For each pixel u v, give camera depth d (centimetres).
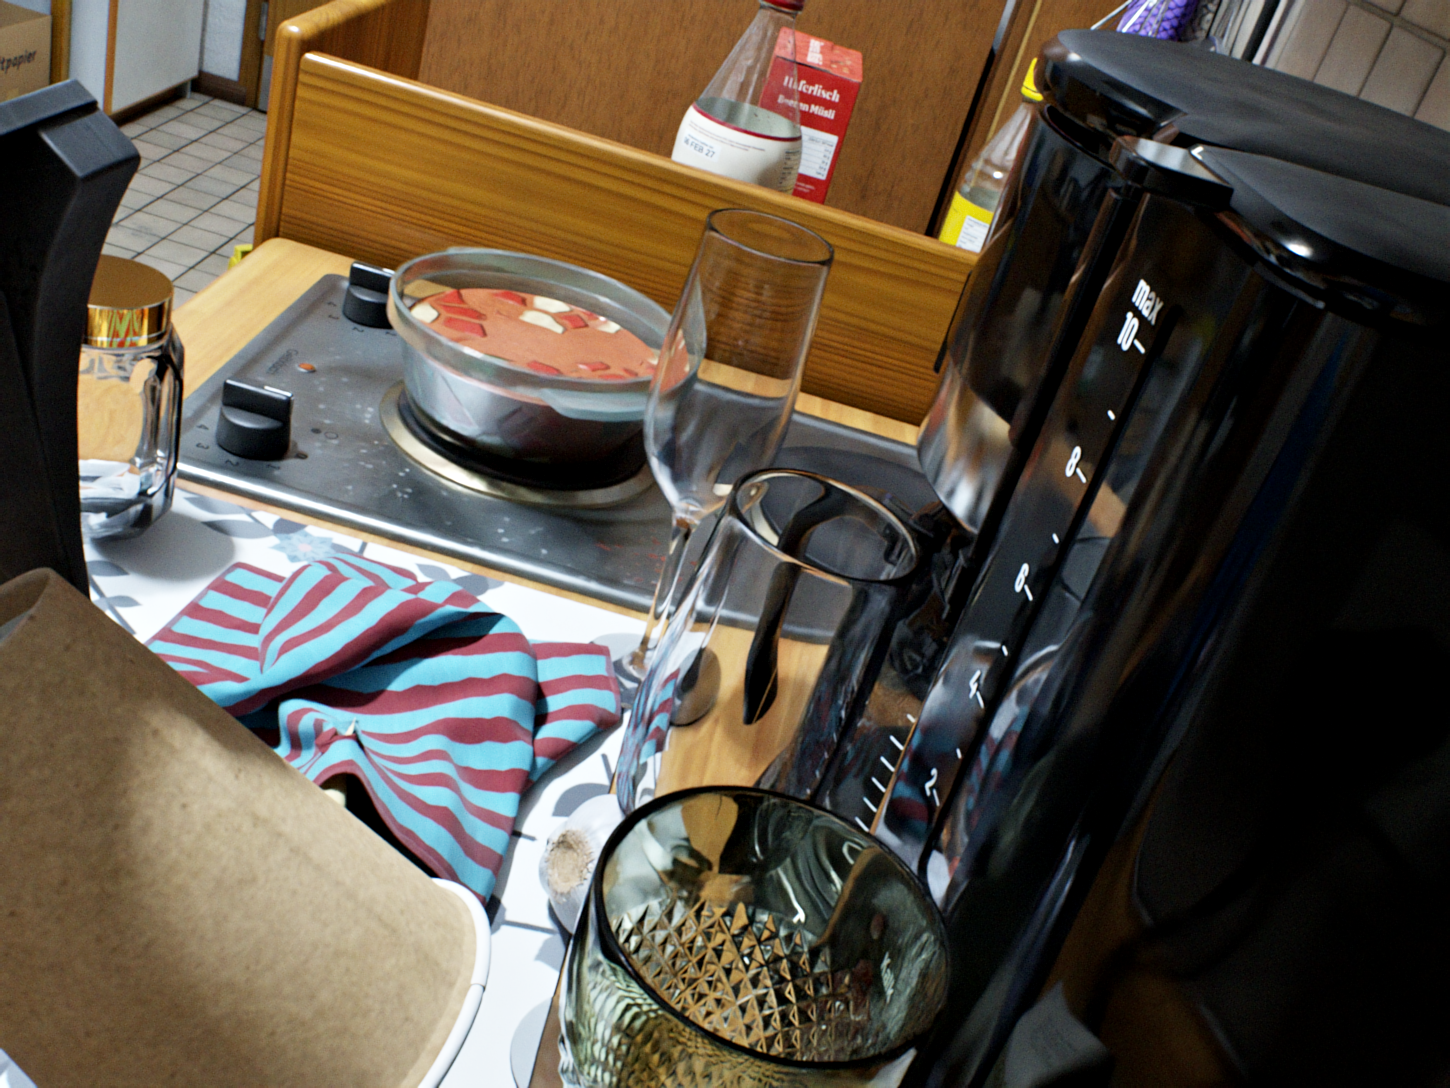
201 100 385.7
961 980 34.6
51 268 25.6
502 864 53.1
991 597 36.2
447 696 57.1
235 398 71.8
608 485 78.7
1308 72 79.8
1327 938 33.4
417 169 96.2
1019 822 32.6
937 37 196.2
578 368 78.7
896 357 99.3
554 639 66.2
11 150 24.4
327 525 69.5
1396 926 33.3
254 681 53.6
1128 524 29.8
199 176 338.2
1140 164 28.0
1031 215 38.5
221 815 26.1
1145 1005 34.1
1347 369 25.9
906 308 97.5
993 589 36.2
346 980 26.9
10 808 23.8
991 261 40.5
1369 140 35.7
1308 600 28.3
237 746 27.4
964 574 38.8
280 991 26.1
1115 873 31.8
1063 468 33.5
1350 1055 35.6
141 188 322.5
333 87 94.1
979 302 40.9
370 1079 26.9
